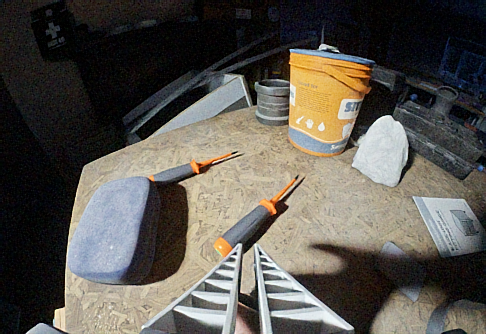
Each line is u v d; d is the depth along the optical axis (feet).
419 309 0.432
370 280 0.602
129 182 0.899
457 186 0.934
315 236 0.825
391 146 0.930
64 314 0.461
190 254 0.785
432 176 1.065
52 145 2.946
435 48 8.181
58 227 3.448
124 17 2.503
